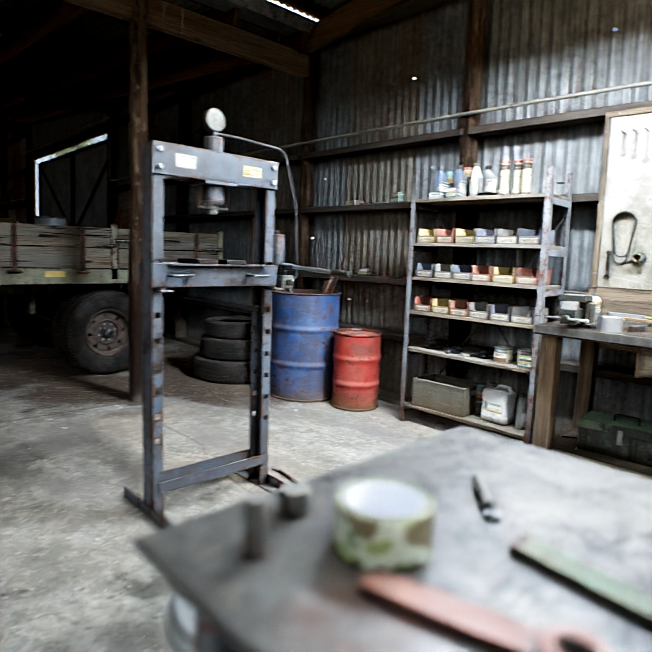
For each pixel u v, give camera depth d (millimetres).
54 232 4368
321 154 4812
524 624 474
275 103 5498
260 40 4510
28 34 5305
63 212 10717
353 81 4687
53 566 1949
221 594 521
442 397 3686
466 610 492
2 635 1576
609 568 588
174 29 3976
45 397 4135
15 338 6130
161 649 1564
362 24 4371
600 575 553
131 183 3879
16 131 11270
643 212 2939
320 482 795
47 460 2925
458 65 3935
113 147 8344
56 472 2775
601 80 3214
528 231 3291
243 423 3730
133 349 4060
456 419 3594
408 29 4220
